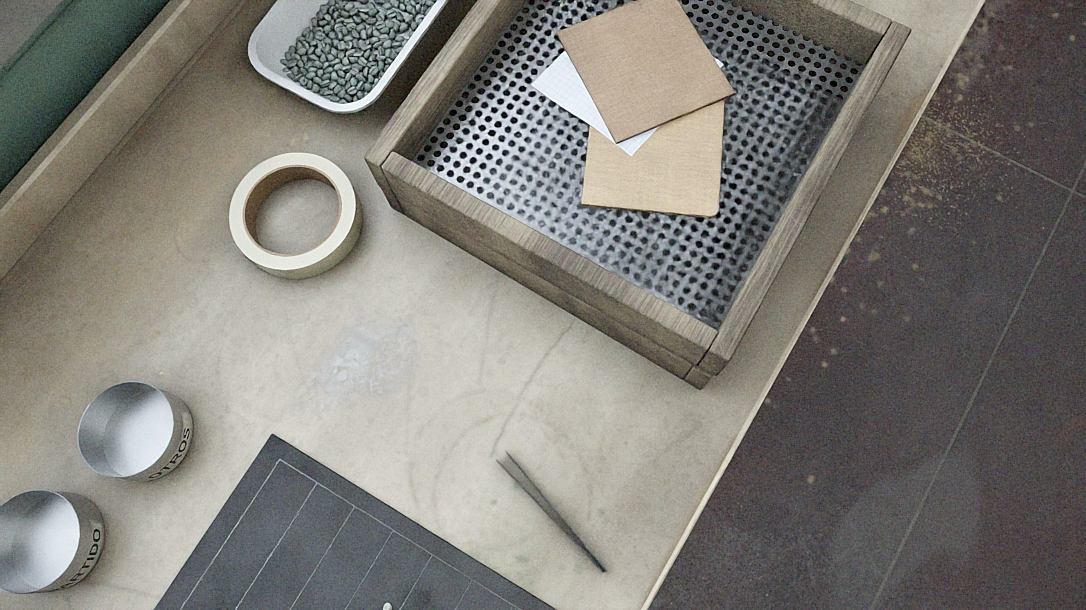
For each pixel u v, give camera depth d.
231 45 0.736
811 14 0.629
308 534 0.605
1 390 0.647
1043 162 1.657
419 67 0.724
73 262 0.678
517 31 0.663
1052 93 1.703
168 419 0.634
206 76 0.727
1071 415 1.505
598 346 0.644
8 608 0.598
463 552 0.598
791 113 0.634
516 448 0.622
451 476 0.617
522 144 0.632
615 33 0.653
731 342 0.540
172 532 0.610
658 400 0.630
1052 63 1.724
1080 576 1.422
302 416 0.634
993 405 1.514
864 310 1.575
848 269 1.600
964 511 1.459
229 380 0.644
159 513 0.615
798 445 1.502
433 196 0.578
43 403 0.643
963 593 1.419
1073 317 1.560
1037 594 1.415
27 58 0.622
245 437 0.630
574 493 0.611
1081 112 1.688
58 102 0.668
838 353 1.551
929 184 1.649
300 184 0.693
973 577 1.426
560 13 0.668
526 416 0.629
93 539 0.593
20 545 0.609
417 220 0.670
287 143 0.705
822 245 0.664
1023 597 1.415
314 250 0.649
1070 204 1.628
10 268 0.674
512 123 0.694
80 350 0.655
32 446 0.633
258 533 0.606
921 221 1.626
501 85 0.648
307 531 0.605
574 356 0.642
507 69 0.710
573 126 0.637
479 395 0.635
